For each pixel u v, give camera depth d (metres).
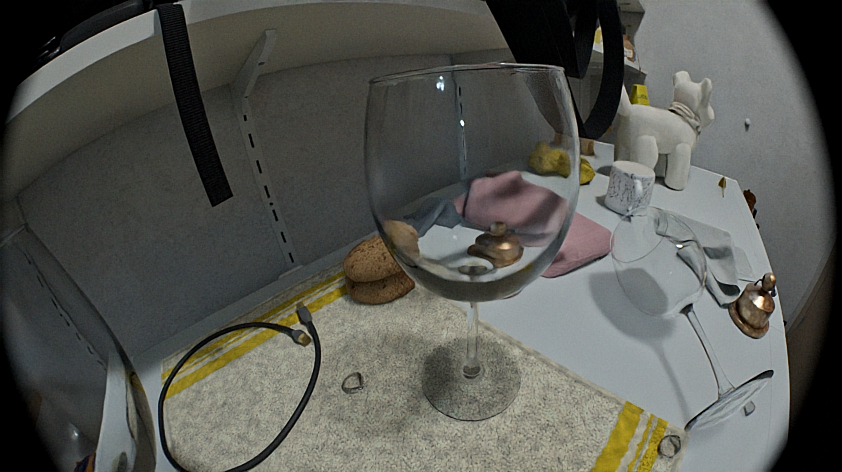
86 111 0.125
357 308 0.309
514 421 0.178
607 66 0.267
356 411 0.202
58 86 0.058
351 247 0.434
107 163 0.276
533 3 0.144
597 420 0.160
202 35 0.130
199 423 0.183
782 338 0.125
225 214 0.454
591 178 0.527
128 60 0.099
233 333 0.287
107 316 0.324
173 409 0.191
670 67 0.914
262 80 0.415
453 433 0.178
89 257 0.284
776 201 0.639
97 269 0.299
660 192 0.474
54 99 0.064
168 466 0.140
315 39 0.259
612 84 0.259
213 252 0.457
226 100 0.388
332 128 0.538
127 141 0.292
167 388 0.210
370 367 0.239
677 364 0.176
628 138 0.489
